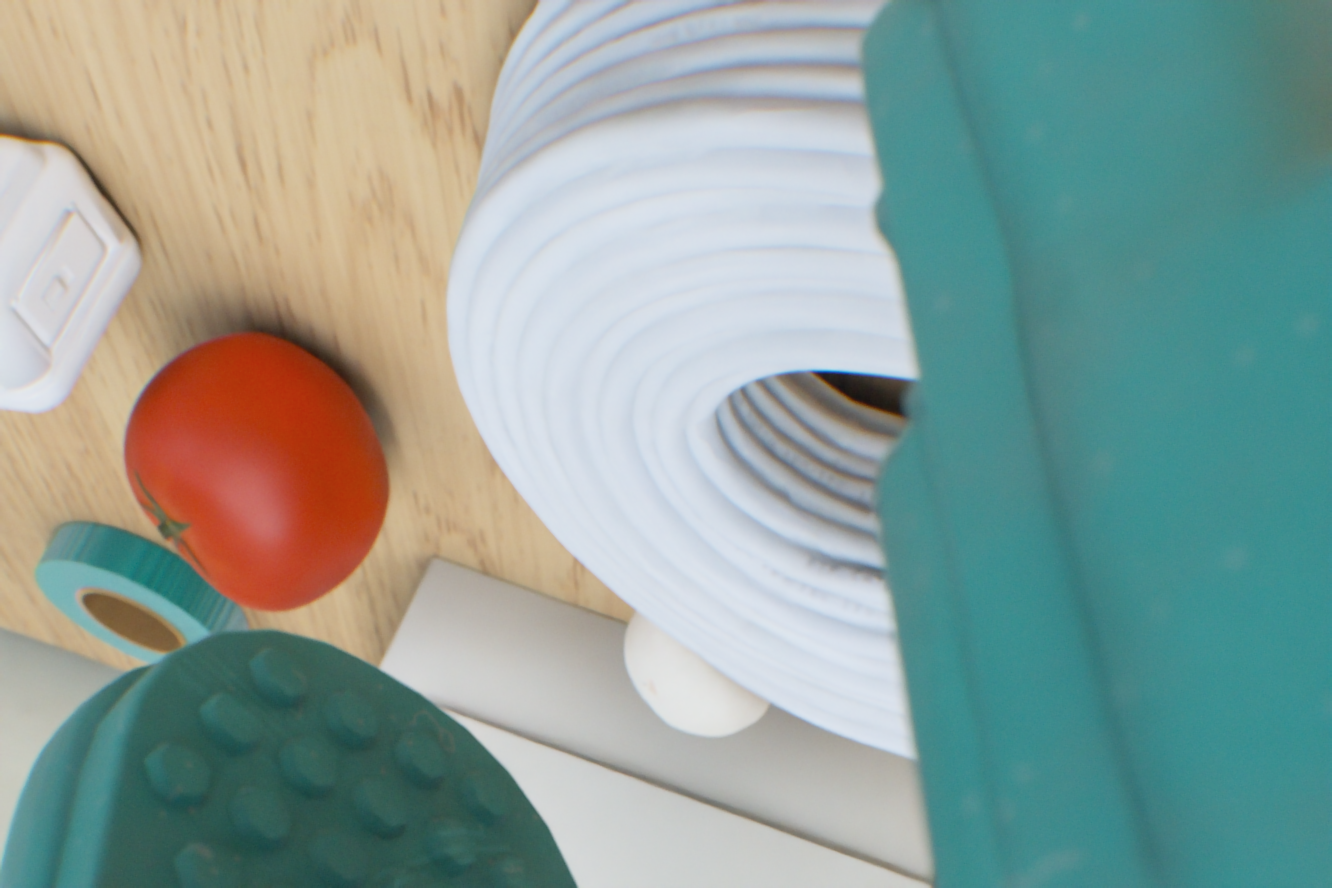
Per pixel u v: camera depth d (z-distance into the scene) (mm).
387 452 464
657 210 254
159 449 407
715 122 237
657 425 302
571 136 252
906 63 51
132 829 73
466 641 498
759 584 341
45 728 716
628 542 337
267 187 380
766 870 471
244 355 410
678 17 250
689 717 442
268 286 414
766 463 328
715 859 472
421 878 83
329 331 422
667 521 328
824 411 343
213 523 411
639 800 478
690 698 438
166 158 384
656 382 294
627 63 253
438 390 427
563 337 286
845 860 471
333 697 85
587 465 320
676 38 250
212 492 406
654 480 322
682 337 273
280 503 407
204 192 390
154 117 373
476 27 313
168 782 75
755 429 328
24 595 670
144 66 359
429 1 312
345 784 83
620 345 286
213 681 80
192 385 406
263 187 380
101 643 686
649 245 259
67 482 560
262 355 411
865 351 262
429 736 90
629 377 289
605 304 273
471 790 89
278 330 430
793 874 470
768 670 364
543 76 275
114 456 530
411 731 89
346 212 377
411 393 433
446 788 89
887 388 361
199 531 415
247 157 373
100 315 405
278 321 426
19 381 394
